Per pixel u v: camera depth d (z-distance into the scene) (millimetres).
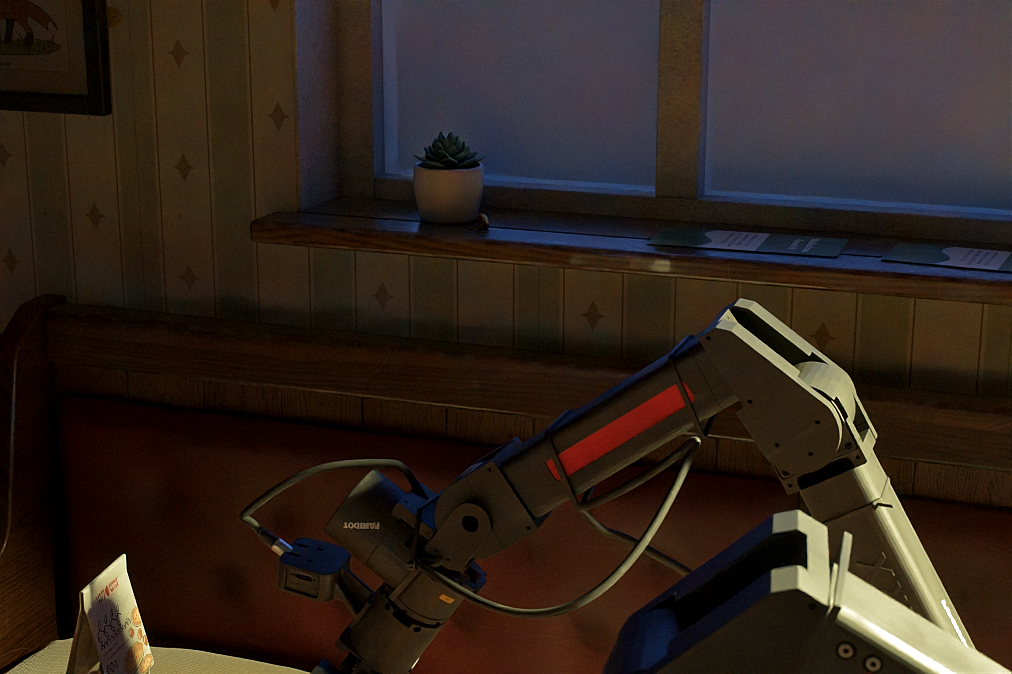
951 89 1943
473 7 2114
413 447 2021
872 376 1907
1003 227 1927
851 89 1981
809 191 2027
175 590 2172
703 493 1898
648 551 1242
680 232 1984
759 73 2013
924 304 1868
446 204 2014
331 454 2043
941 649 714
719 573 745
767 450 1167
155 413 2137
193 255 2170
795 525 738
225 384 2118
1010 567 1791
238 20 2068
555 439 1232
